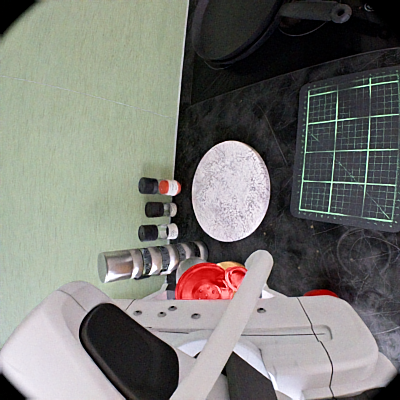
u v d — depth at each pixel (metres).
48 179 0.486
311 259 0.376
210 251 0.568
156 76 0.629
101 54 0.525
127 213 0.619
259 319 0.143
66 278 0.531
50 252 0.503
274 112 0.435
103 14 0.510
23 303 0.469
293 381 0.100
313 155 0.375
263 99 0.455
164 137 0.669
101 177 0.564
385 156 0.292
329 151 0.354
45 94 0.460
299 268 0.392
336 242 0.346
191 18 0.649
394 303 0.278
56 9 0.438
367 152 0.311
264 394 0.060
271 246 0.437
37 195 0.475
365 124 0.312
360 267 0.317
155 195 0.669
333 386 0.099
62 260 0.522
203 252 0.559
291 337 0.126
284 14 0.348
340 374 0.098
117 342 0.057
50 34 0.443
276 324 0.136
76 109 0.507
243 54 0.464
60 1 0.438
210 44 0.539
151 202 0.623
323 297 0.162
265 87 0.451
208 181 0.555
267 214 0.445
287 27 0.408
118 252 0.439
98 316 0.059
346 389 0.095
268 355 0.110
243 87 0.495
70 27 0.468
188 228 0.639
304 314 0.144
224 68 0.540
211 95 0.575
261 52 0.457
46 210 0.490
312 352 0.108
